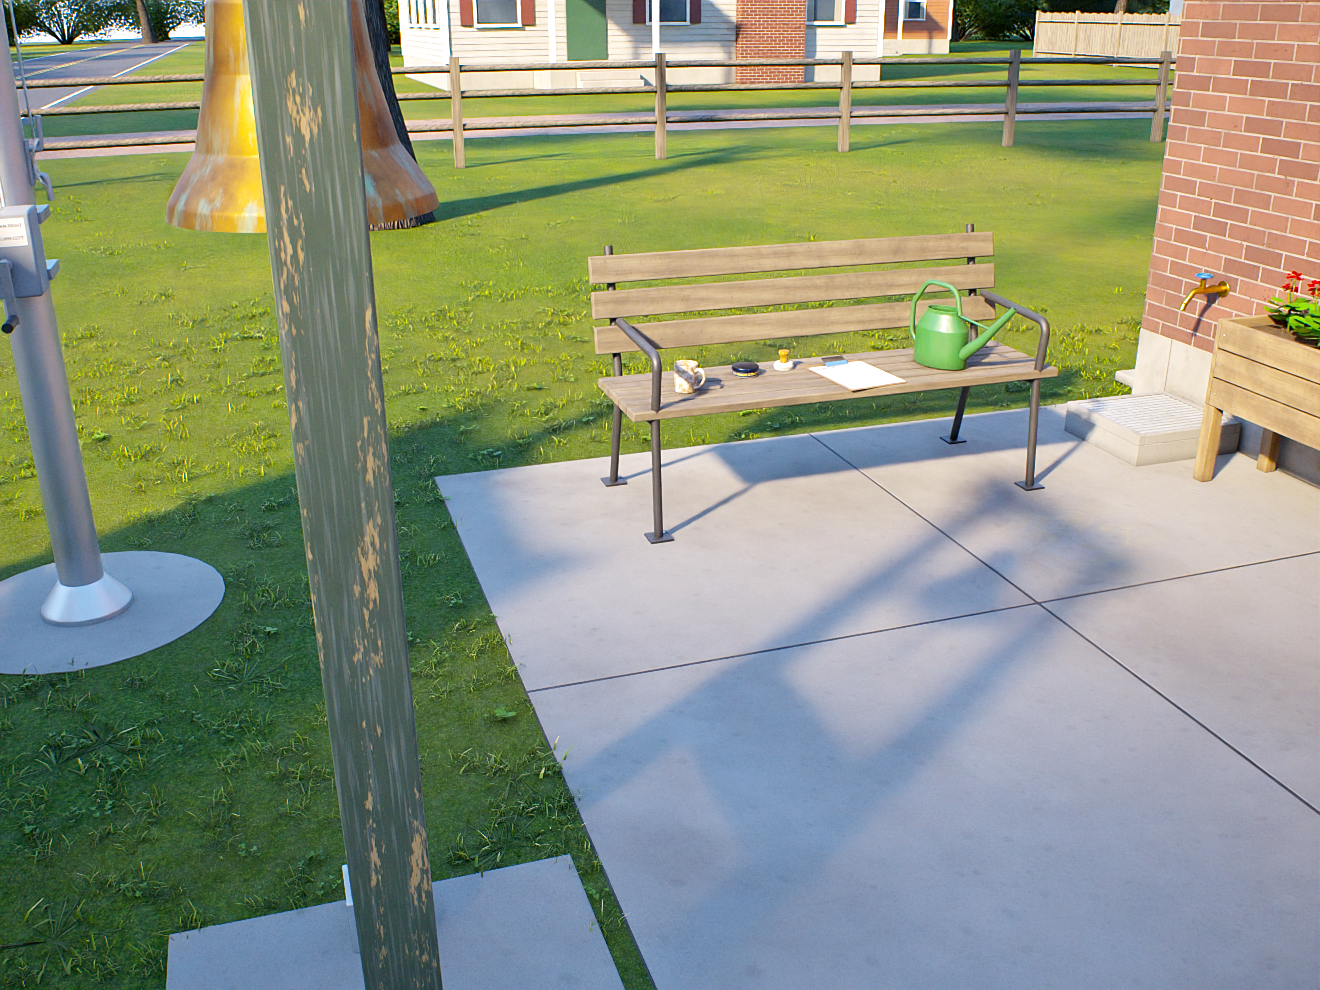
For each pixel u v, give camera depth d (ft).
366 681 4.566
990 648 10.852
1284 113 14.214
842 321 14.572
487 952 7.347
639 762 9.240
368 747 4.668
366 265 4.025
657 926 7.564
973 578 12.192
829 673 10.467
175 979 7.108
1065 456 15.504
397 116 32.055
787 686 10.270
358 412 4.193
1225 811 8.579
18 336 10.453
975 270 15.036
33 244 9.849
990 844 8.285
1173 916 7.577
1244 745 9.357
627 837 8.395
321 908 7.707
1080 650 10.800
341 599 4.417
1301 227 14.205
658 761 9.251
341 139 3.859
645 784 8.975
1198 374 16.196
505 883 7.942
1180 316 16.388
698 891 7.869
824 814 8.622
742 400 12.973
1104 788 8.867
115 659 10.707
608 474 14.974
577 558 12.690
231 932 7.491
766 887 7.900
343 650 4.491
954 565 12.480
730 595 11.873
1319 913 7.562
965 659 10.672
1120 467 15.123
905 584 12.076
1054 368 14.102
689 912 7.682
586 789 8.920
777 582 12.136
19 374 10.616
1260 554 12.673
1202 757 9.215
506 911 7.690
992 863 8.097
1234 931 7.434
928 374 13.897
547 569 12.444
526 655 10.786
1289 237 14.400
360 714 4.607
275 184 3.843
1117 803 8.694
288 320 4.007
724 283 14.051
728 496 14.281
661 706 9.986
